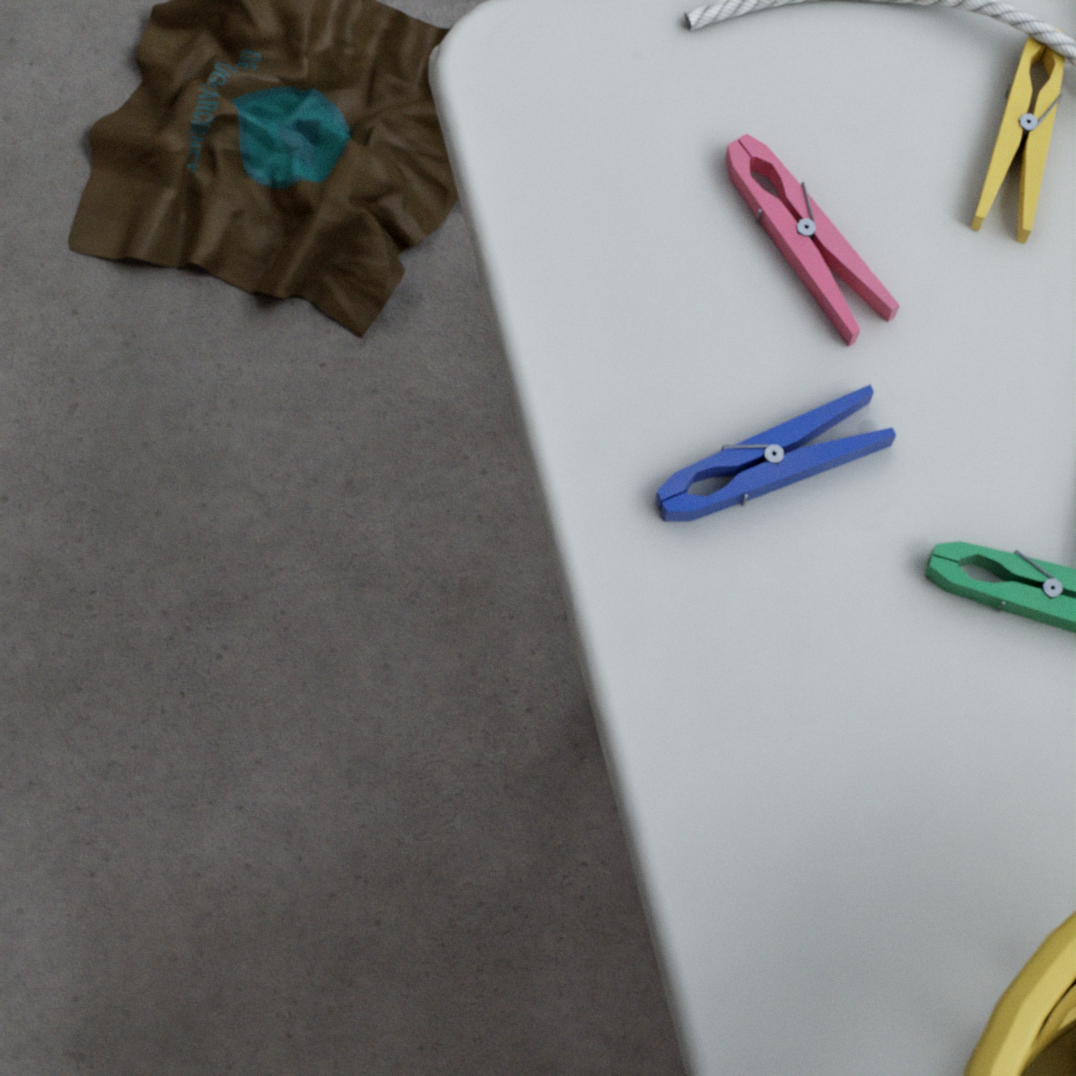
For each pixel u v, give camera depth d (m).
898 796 0.723
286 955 1.439
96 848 1.456
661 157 0.785
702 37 0.799
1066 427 0.760
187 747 1.476
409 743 1.480
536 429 0.757
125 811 1.463
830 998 0.705
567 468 0.752
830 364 0.765
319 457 1.535
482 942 1.445
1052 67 0.792
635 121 0.789
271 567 1.512
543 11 0.801
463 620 1.505
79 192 1.587
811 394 0.761
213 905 1.447
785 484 0.750
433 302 1.568
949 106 0.793
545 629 1.504
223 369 1.551
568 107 0.790
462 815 1.468
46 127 1.601
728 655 0.735
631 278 0.772
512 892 1.454
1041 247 0.779
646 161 0.785
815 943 0.709
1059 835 0.721
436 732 1.483
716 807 0.721
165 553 1.513
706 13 0.795
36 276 1.568
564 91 0.792
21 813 1.461
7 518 1.518
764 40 0.799
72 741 1.476
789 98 0.793
